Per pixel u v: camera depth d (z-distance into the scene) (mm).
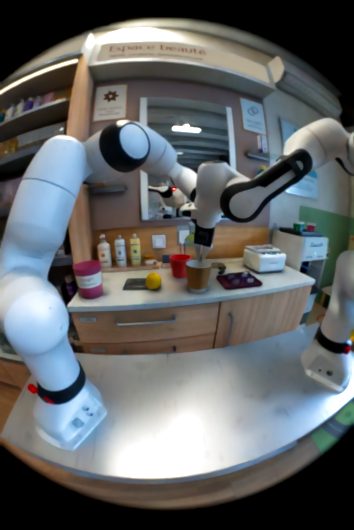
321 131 214
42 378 226
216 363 484
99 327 623
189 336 694
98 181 337
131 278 803
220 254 1117
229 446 225
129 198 921
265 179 302
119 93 688
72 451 193
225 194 357
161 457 214
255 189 320
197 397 371
